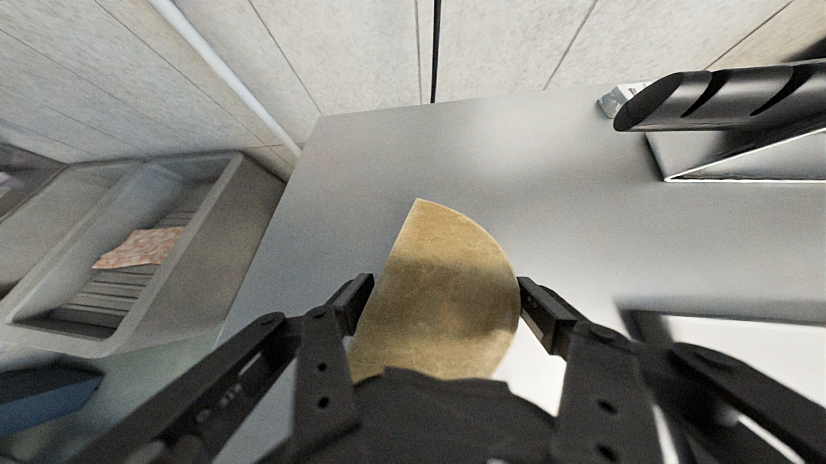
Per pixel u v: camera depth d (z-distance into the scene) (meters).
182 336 0.387
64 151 0.574
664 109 0.095
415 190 0.155
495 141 0.166
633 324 0.094
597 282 0.105
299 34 0.259
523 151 0.156
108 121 0.441
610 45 0.249
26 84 0.360
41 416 0.952
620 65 0.270
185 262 0.378
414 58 0.278
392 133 0.194
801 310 0.087
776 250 0.098
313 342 0.060
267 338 0.065
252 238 0.520
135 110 0.404
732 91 0.085
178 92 0.356
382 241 0.139
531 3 0.217
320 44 0.268
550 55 0.264
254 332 0.066
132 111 0.407
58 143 0.536
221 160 0.516
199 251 0.401
